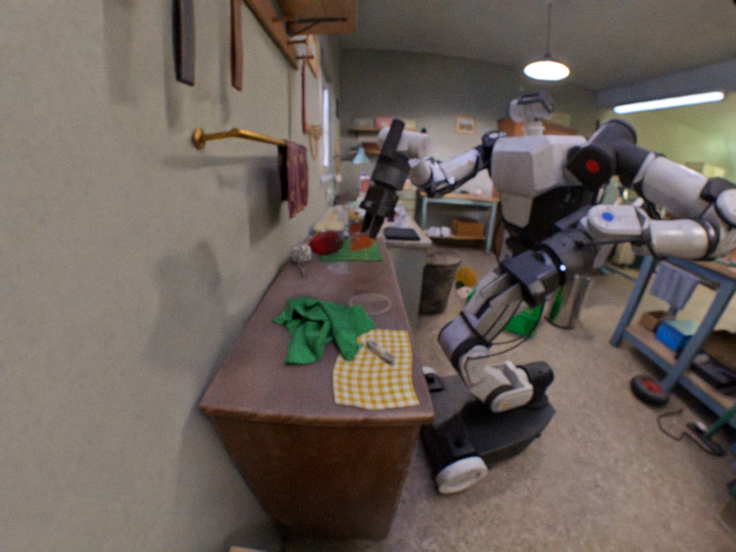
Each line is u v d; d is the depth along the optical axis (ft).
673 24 3.822
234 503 1.470
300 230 3.984
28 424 0.407
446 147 11.174
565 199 1.942
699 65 4.862
